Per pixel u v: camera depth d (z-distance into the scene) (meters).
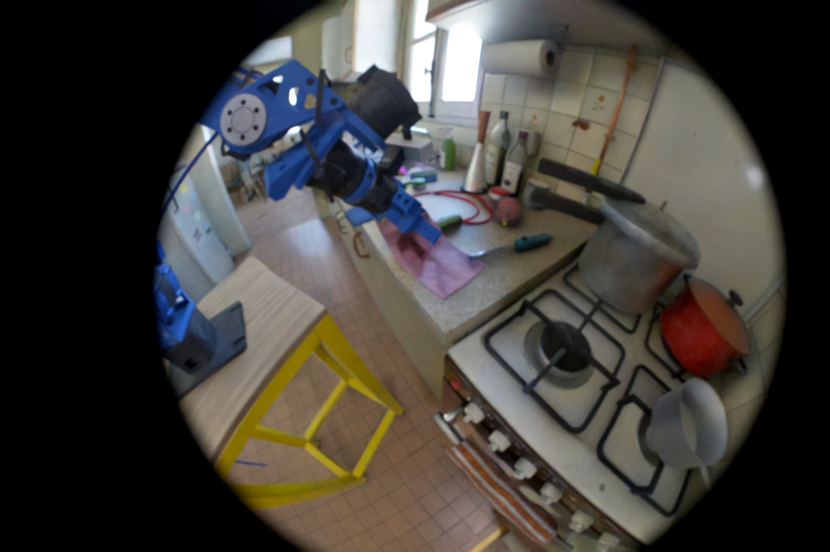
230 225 1.310
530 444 0.227
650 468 0.177
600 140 0.453
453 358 0.308
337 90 1.320
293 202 2.471
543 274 0.437
